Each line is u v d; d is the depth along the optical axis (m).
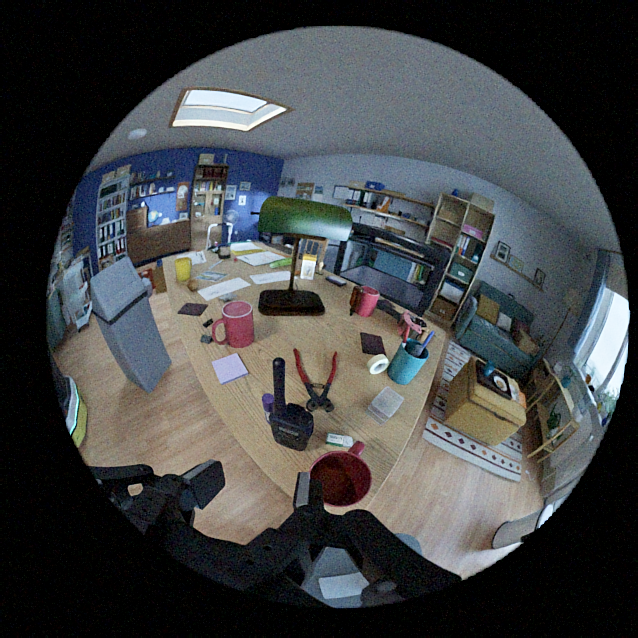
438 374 1.583
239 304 0.423
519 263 1.761
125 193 1.037
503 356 1.697
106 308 0.354
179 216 2.519
